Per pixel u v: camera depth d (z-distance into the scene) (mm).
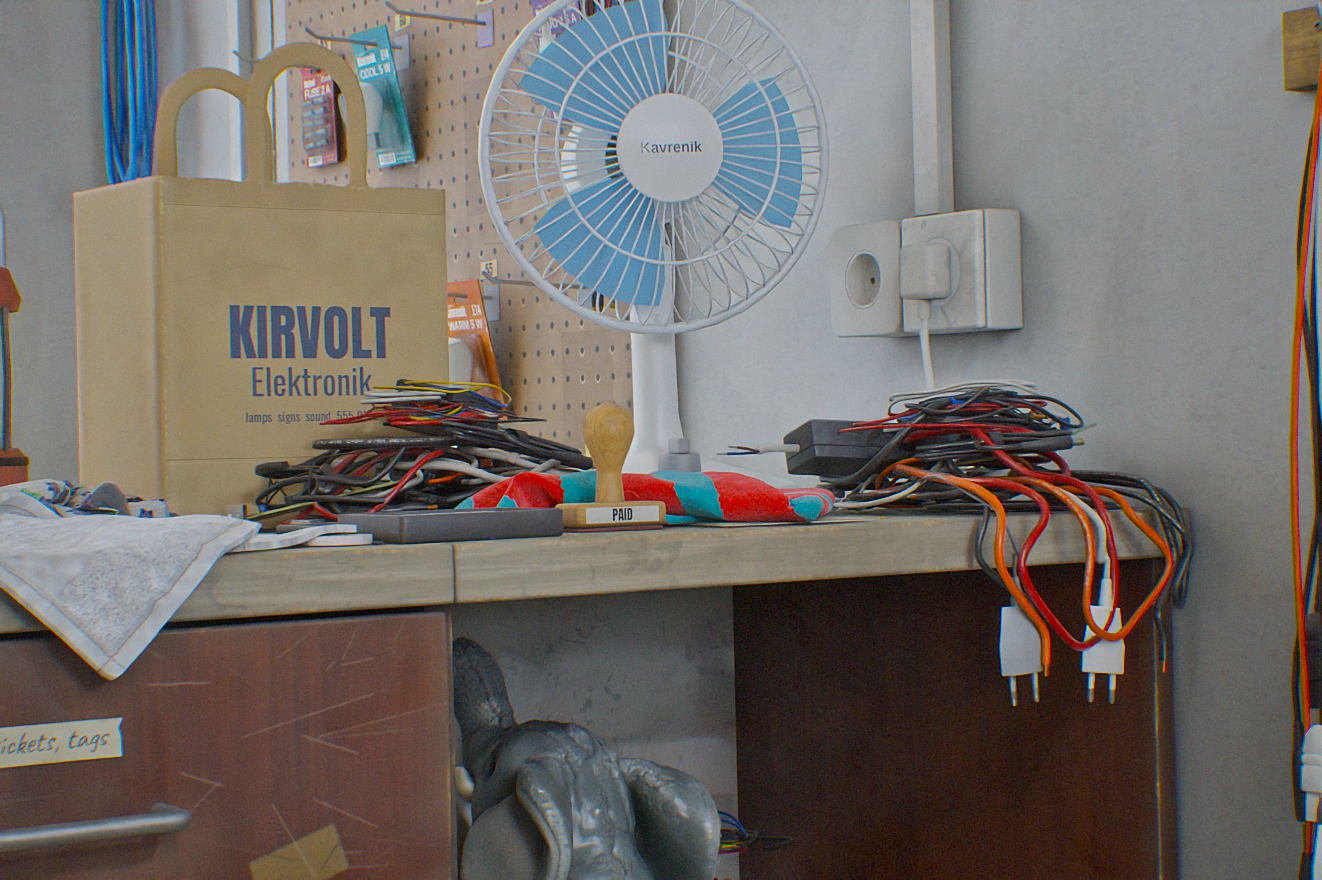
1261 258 1651
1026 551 1565
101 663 1229
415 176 2533
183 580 1275
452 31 2468
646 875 1607
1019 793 1817
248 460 1722
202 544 1299
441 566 1372
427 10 2508
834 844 1994
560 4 1874
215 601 1297
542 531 1449
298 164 2746
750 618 2081
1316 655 1552
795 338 2061
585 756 1621
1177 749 1719
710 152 1860
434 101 2499
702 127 1859
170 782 1282
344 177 2659
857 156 1992
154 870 1276
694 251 2176
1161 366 1726
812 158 2039
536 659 1993
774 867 2059
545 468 1678
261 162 1732
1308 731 1548
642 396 1922
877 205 1972
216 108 2967
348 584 1340
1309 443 1620
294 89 2752
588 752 1627
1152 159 1730
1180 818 1718
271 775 1314
